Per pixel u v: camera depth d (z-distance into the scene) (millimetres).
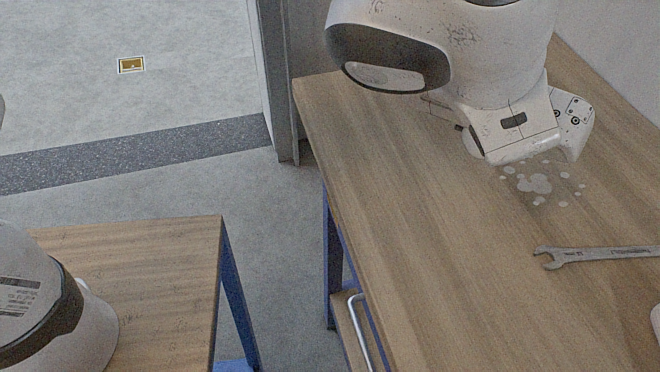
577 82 809
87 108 2044
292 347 1411
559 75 821
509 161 446
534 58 381
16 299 495
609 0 786
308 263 1583
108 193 1764
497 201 652
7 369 545
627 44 769
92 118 2007
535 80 427
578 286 576
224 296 1509
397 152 708
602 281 581
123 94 2104
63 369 591
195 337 663
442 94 525
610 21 791
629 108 769
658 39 722
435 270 584
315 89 798
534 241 613
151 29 2409
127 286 710
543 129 434
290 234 1654
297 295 1511
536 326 544
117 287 710
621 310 560
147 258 739
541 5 329
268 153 1897
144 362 644
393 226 624
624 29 770
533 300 563
